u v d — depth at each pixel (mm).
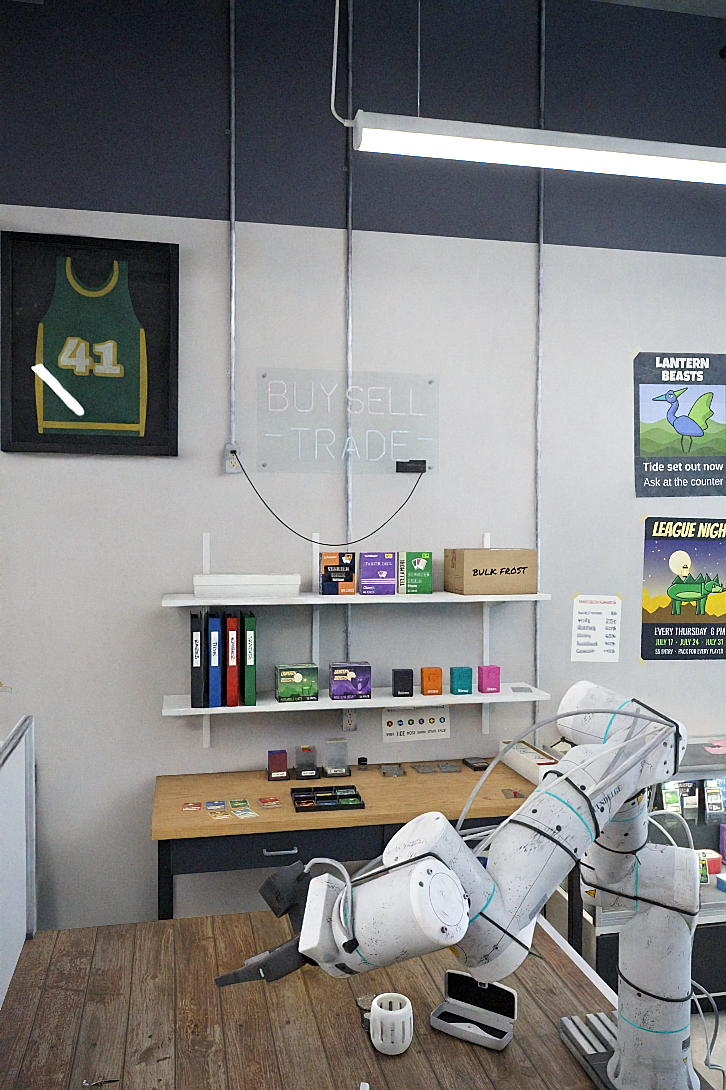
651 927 1537
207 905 3389
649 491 3718
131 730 3309
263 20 3329
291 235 3376
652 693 3752
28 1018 1859
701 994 3264
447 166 3494
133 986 1988
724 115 3738
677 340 3725
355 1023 1845
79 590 3255
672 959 1525
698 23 3700
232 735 3388
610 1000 1942
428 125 2164
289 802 3017
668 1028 1528
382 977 2031
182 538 3326
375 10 3416
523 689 3440
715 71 3723
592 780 1229
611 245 3649
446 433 3528
